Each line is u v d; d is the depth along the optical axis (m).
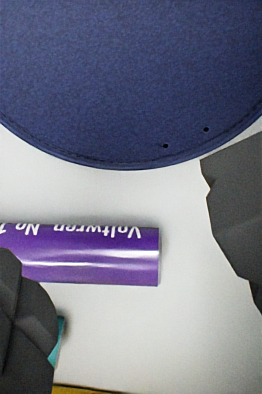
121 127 0.175
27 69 0.169
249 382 0.234
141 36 0.162
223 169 0.070
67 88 0.171
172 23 0.159
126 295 0.218
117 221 0.203
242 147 0.072
